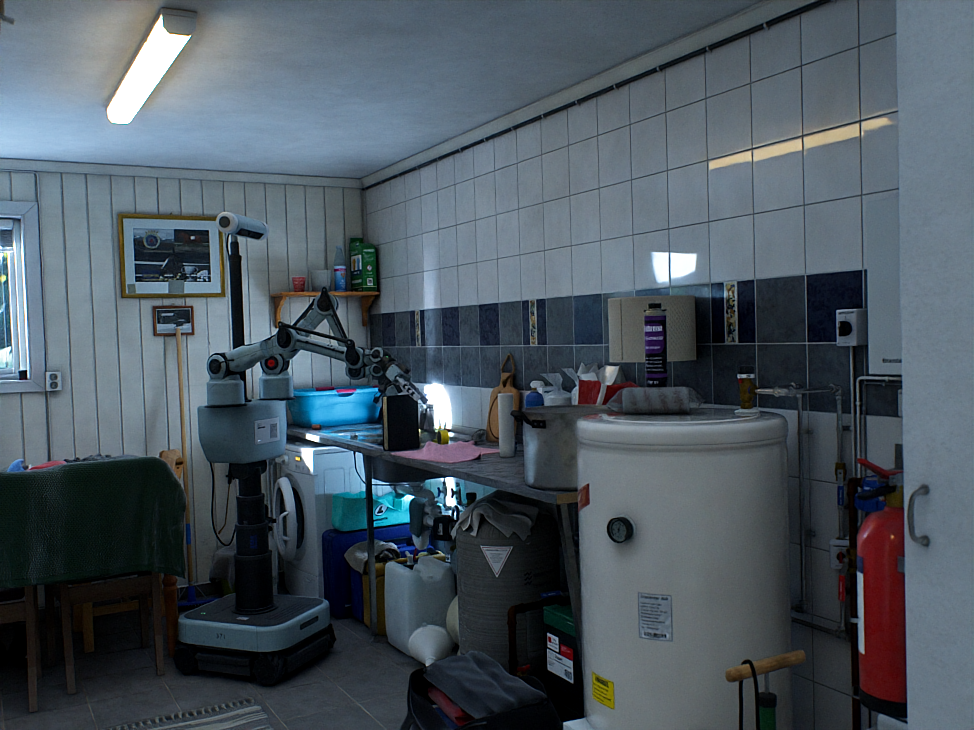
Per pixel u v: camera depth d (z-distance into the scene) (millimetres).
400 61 3245
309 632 3997
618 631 2443
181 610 4922
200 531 5201
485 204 4350
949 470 1693
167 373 5101
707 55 3026
